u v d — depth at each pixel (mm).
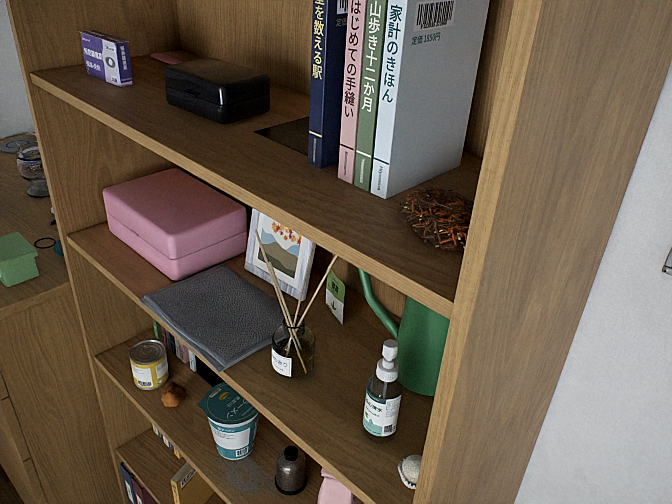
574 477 759
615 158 500
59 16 851
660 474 667
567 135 394
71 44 880
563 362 688
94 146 975
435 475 496
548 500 807
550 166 395
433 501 526
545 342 585
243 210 941
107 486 1388
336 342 801
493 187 352
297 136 680
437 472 497
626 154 520
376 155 542
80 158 966
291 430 666
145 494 1266
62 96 795
